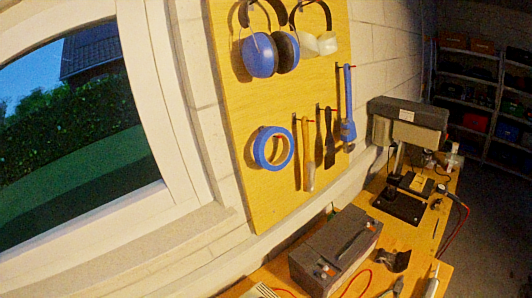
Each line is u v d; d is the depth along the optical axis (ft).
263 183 1.927
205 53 1.371
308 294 2.042
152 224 1.631
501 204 4.416
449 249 4.119
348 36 2.183
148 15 1.183
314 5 1.722
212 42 1.377
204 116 1.509
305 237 2.889
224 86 1.417
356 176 3.277
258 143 1.548
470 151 7.124
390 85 3.716
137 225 1.536
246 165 1.738
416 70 5.082
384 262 2.146
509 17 3.739
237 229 2.049
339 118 2.467
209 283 1.813
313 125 2.166
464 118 7.050
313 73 1.955
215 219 1.758
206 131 1.553
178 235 1.599
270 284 2.249
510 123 5.103
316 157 2.365
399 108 2.644
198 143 1.758
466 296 2.565
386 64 3.367
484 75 5.587
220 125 1.616
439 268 1.779
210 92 1.486
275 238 2.281
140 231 1.564
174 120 1.556
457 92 7.645
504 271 2.336
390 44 3.337
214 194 1.994
